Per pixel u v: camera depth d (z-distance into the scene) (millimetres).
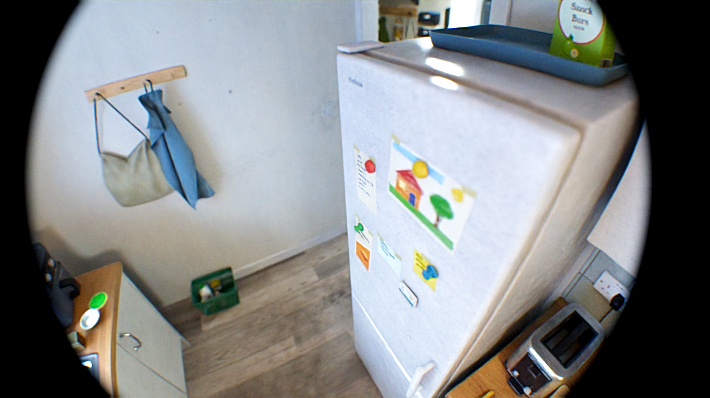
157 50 1195
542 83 390
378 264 842
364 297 1094
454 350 586
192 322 1868
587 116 290
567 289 891
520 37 666
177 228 1711
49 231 1309
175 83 1306
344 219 2418
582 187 377
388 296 851
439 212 491
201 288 1884
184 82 1324
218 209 1785
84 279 1117
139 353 1086
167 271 1835
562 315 699
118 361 899
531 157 301
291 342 1737
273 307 1950
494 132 337
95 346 859
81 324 906
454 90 387
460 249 469
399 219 633
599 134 304
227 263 2054
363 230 863
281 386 1518
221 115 1496
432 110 426
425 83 427
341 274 2144
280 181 1900
